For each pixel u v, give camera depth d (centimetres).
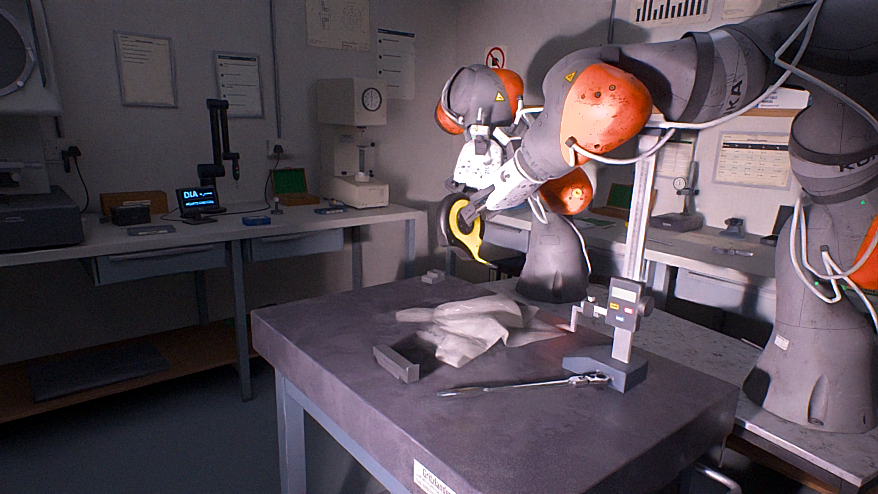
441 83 370.7
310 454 222.9
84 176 253.5
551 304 173.1
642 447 82.5
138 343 272.5
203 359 258.5
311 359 107.3
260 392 269.3
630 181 285.3
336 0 310.1
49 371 241.9
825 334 107.4
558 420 88.8
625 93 75.8
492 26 343.6
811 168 96.1
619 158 288.2
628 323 97.3
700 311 266.7
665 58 82.2
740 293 184.4
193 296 297.4
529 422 87.9
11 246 187.6
